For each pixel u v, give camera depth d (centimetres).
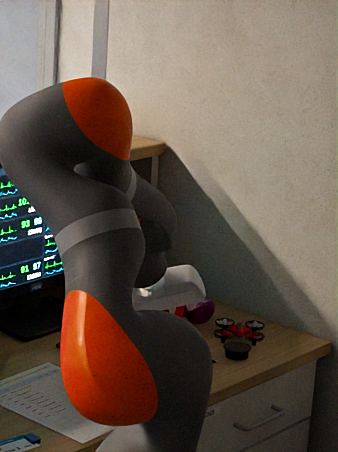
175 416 183.3
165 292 240.8
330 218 260.6
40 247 261.7
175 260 294.8
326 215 261.2
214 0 271.1
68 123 189.2
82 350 176.3
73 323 179.5
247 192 275.2
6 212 251.6
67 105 189.6
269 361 253.6
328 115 255.8
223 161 278.3
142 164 292.2
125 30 291.8
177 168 288.6
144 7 286.1
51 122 189.4
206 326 270.8
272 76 264.1
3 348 251.8
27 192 190.6
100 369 174.7
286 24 258.8
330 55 252.5
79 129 189.7
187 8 277.0
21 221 255.5
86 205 185.5
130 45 291.6
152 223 224.9
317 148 259.5
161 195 223.3
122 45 293.4
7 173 193.3
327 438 272.5
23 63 340.1
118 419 177.1
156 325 180.1
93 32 299.2
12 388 232.6
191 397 182.1
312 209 263.5
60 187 187.6
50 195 187.7
